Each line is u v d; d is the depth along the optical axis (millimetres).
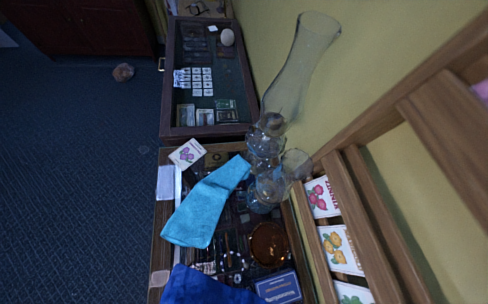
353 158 261
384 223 221
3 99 1623
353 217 242
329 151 278
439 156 143
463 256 176
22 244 1155
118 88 1855
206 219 497
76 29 1660
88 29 1675
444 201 187
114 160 1493
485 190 120
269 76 700
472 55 128
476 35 115
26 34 1634
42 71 1829
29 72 1802
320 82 379
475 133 122
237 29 1078
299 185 397
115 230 1259
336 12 316
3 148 1421
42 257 1138
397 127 228
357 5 271
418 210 212
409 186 220
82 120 1628
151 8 1931
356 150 257
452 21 169
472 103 122
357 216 235
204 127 713
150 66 2067
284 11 519
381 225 225
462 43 122
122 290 1114
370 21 252
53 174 1379
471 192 126
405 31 209
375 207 231
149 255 1217
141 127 1675
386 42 233
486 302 163
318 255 342
